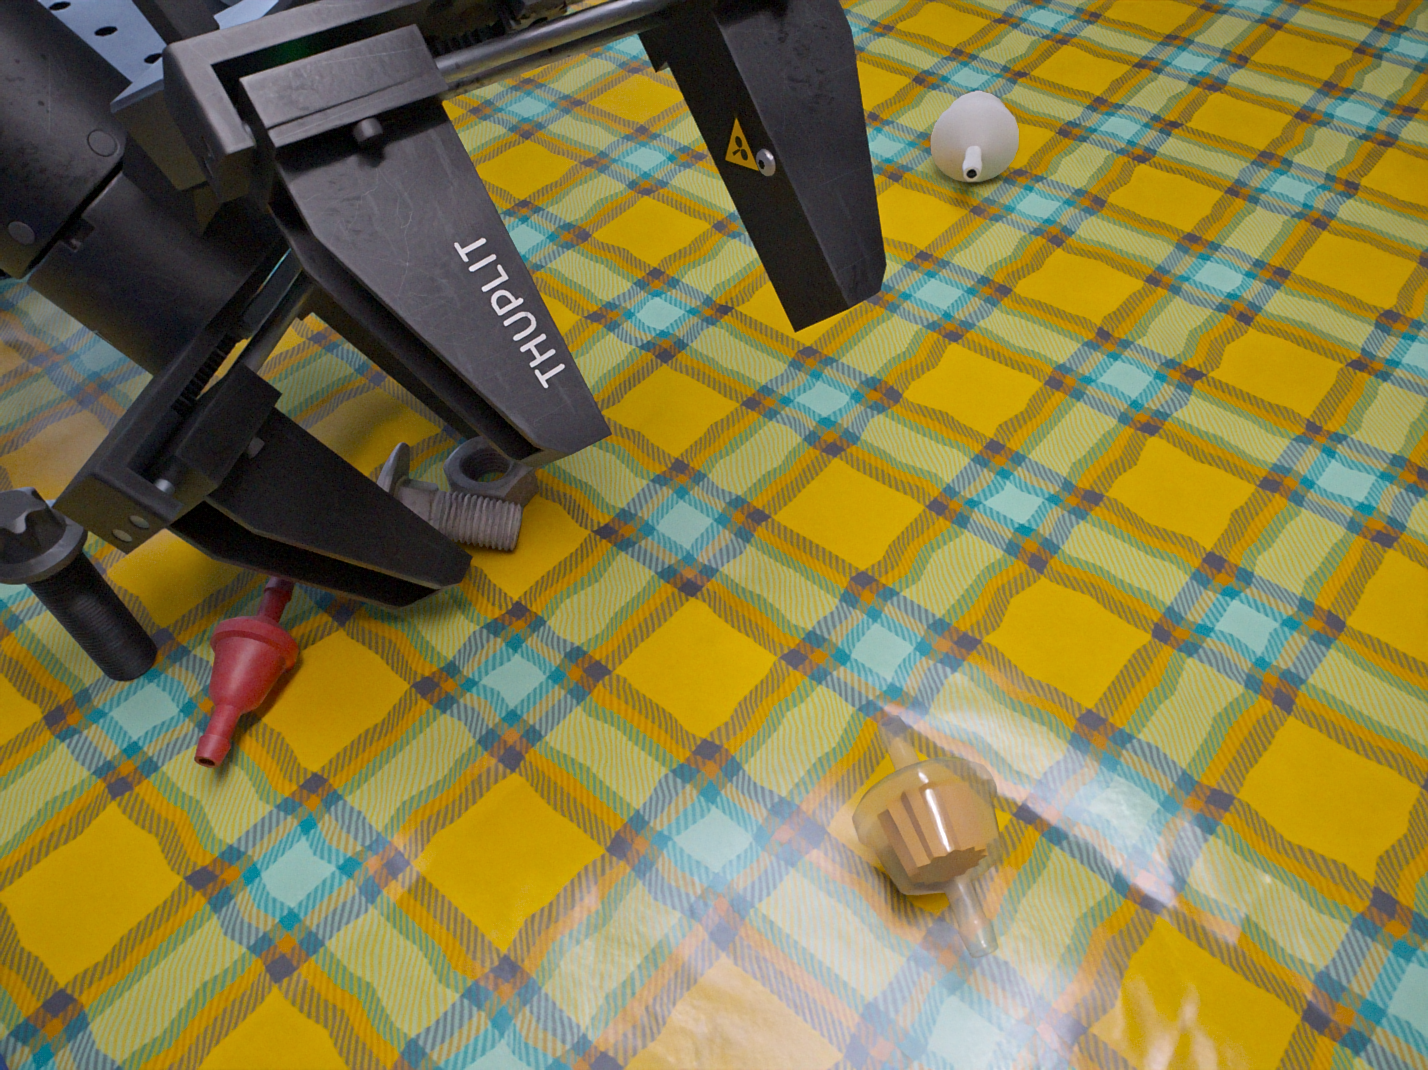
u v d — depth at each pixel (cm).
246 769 30.1
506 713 30.9
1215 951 26.2
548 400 21.3
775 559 34.2
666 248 44.9
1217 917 26.7
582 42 23.6
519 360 21.1
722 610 33.1
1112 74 52.9
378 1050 25.3
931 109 51.3
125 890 28.0
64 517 28.4
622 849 28.2
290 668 31.5
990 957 26.1
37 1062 25.4
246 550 29.0
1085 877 27.4
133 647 31.5
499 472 37.1
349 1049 25.3
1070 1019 25.1
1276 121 49.6
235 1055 25.4
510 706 31.1
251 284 29.1
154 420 25.8
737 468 36.6
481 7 22.4
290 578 29.8
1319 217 44.9
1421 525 34.3
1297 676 30.9
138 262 26.3
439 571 30.9
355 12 20.0
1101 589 33.2
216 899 27.7
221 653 30.2
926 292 42.5
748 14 23.7
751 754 29.8
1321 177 46.8
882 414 38.3
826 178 24.4
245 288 29.0
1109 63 53.6
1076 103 51.3
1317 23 55.4
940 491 35.9
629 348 41.0
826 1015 25.5
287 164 19.4
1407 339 39.9
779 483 36.2
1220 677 30.9
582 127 51.3
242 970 26.5
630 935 26.9
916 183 47.4
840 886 27.5
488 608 33.4
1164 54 53.9
